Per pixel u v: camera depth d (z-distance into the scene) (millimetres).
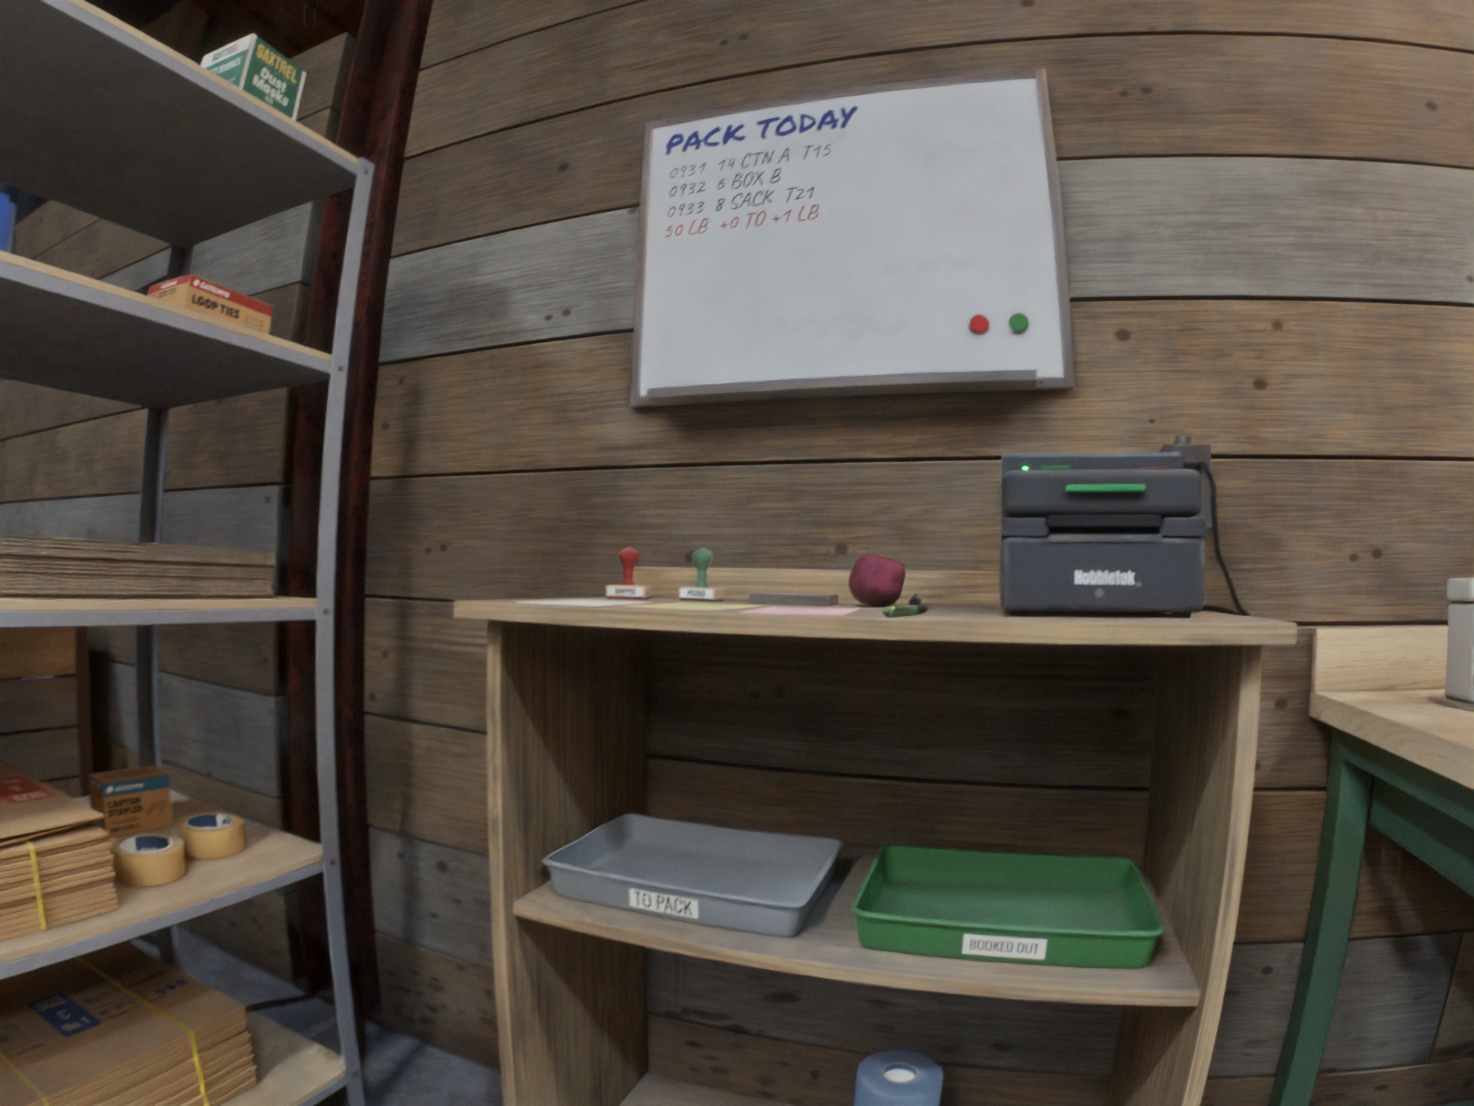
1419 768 665
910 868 1017
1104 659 1069
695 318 1298
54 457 2101
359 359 1580
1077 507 748
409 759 1473
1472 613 713
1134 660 1054
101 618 809
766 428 1265
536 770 977
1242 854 628
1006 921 862
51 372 1065
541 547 1392
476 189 1507
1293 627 596
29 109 833
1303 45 982
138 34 773
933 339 1163
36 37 686
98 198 1150
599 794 1135
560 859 980
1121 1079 919
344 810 1652
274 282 1715
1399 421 929
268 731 1626
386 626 1511
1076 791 1067
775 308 1251
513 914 910
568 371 1397
